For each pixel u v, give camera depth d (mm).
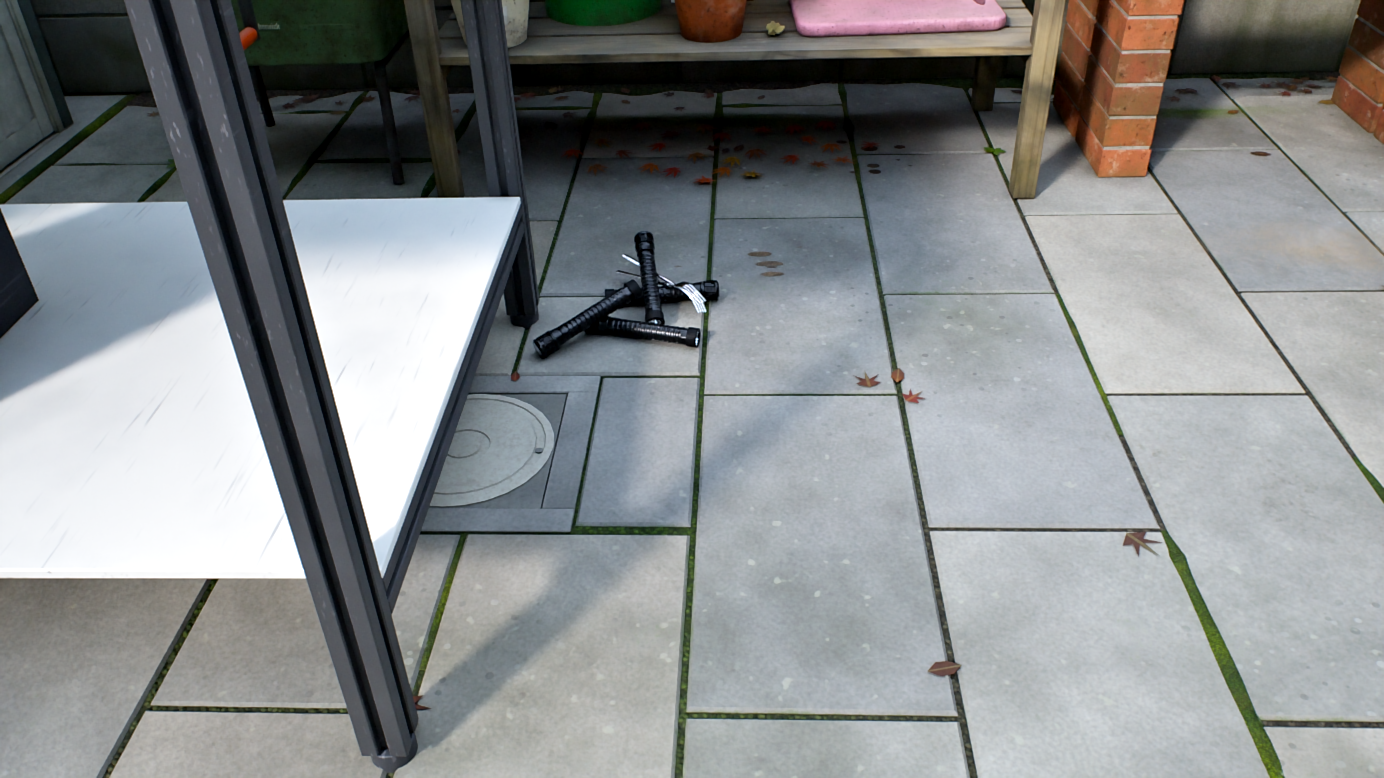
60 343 1427
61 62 2852
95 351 1408
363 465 1200
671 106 2691
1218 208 2153
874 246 2080
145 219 1720
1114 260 1999
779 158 2420
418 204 1732
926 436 1595
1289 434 1573
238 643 1316
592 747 1177
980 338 1802
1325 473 1501
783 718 1206
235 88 778
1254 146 2387
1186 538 1407
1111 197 2210
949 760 1149
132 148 2586
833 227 2142
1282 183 2233
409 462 1201
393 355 1378
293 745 1192
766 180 2329
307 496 966
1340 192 2193
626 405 1683
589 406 1684
